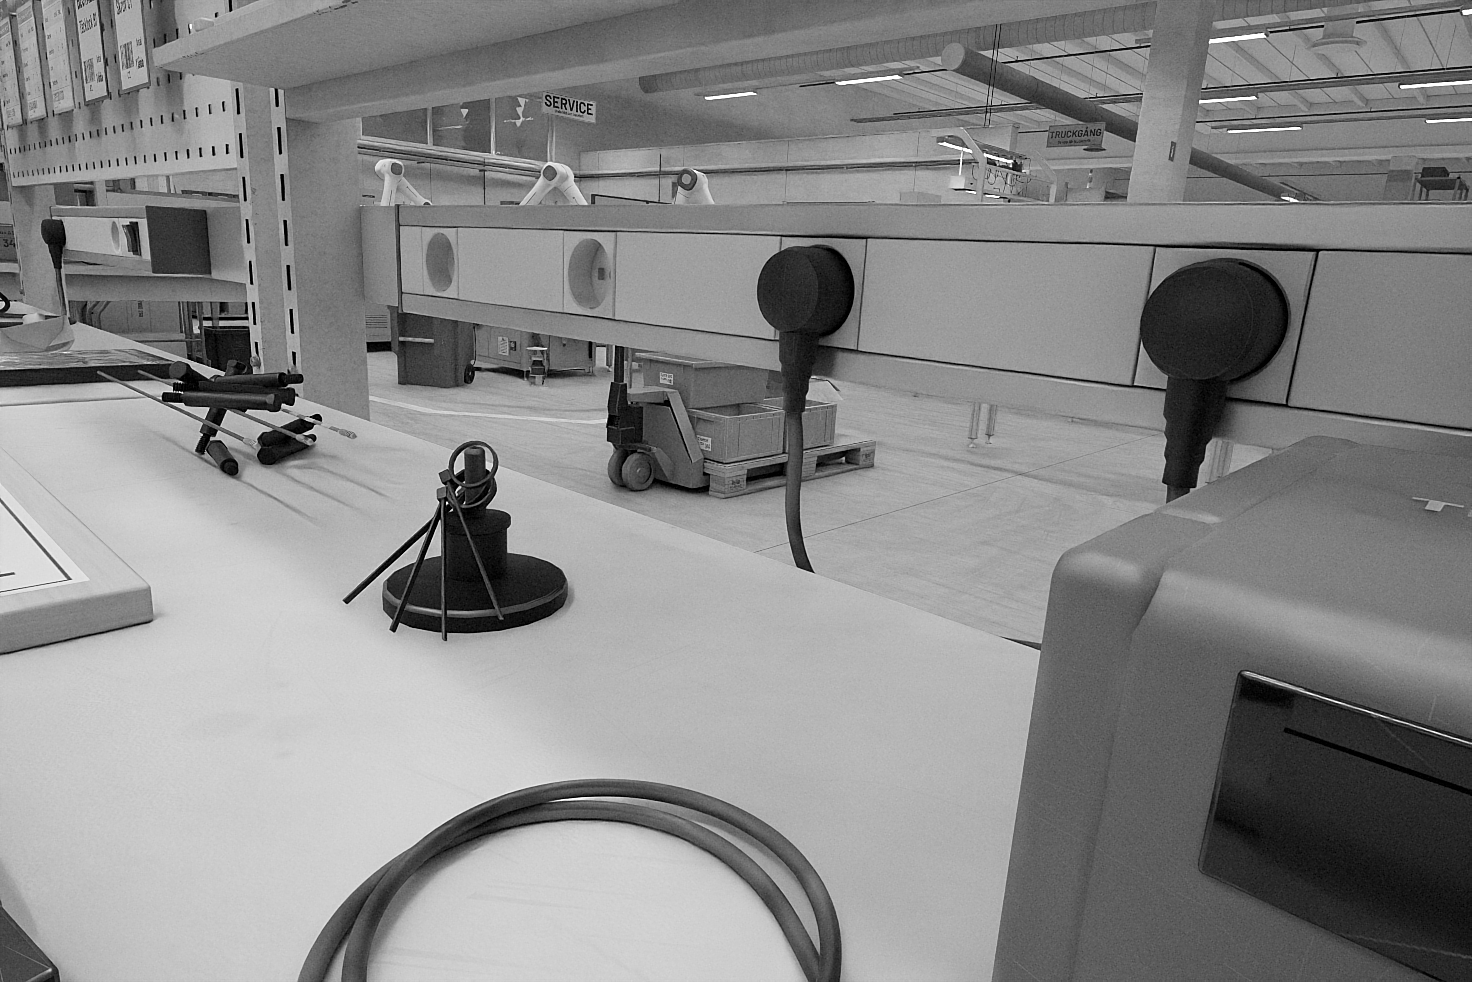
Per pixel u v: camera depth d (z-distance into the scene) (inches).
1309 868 3.71
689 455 158.13
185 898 7.39
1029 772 4.63
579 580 15.14
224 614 12.97
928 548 136.54
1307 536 4.81
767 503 157.16
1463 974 3.42
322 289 31.08
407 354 266.73
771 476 177.60
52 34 42.72
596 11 17.53
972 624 107.53
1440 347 9.73
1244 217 10.81
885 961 7.14
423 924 7.25
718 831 8.66
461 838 8.20
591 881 7.86
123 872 7.64
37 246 61.79
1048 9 12.85
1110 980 4.46
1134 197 391.24
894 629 13.83
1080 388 12.47
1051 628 4.44
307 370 31.27
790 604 14.61
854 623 13.97
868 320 14.73
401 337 262.39
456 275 23.20
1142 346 11.82
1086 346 12.35
